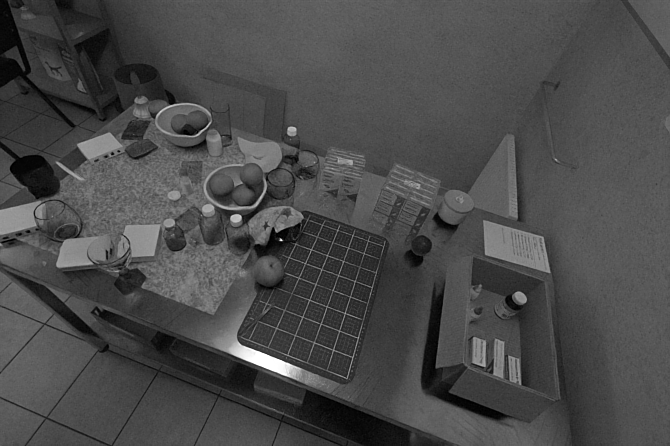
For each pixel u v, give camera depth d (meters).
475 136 2.120
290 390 1.370
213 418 1.479
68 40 2.079
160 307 0.852
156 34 2.296
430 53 1.853
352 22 1.862
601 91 1.213
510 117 1.970
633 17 1.174
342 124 2.358
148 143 1.182
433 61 1.878
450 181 2.424
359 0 1.774
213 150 1.180
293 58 2.118
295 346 0.837
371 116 2.243
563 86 1.529
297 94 2.296
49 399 1.439
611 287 0.866
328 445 1.478
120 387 1.502
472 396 0.776
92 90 2.350
